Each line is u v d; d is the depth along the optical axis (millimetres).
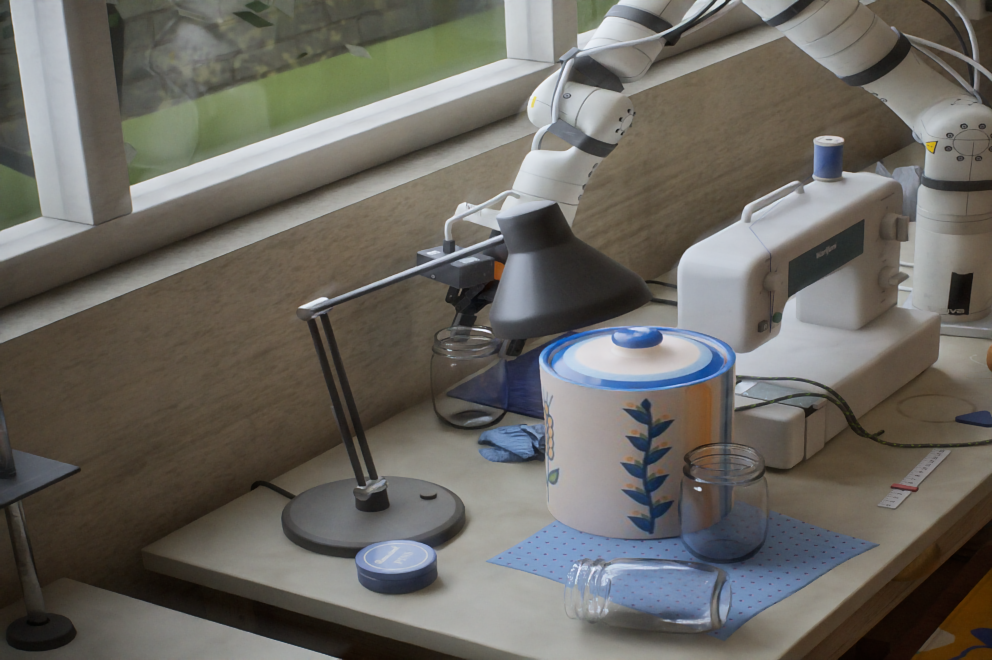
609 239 2685
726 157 2900
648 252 2781
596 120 2157
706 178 2866
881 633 2955
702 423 1945
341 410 1968
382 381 2338
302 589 1894
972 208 2427
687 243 2868
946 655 2267
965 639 2301
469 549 1970
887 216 2281
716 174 2888
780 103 2999
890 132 3359
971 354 2437
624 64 2190
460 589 1893
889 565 1937
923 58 3398
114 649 1786
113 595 1882
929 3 2388
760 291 2069
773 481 2109
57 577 1960
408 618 1841
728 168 2914
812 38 2331
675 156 2777
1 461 1710
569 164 2173
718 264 2061
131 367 1978
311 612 1890
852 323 2312
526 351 2460
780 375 2193
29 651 1782
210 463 2115
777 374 2196
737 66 2860
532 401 2306
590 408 1926
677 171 2792
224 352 2091
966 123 2372
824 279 2303
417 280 2346
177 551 1968
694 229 2875
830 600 1866
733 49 2878
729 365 1959
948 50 2410
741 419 2113
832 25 2318
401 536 1963
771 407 2111
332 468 2148
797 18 2321
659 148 2735
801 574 1914
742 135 2924
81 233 1969
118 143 1982
